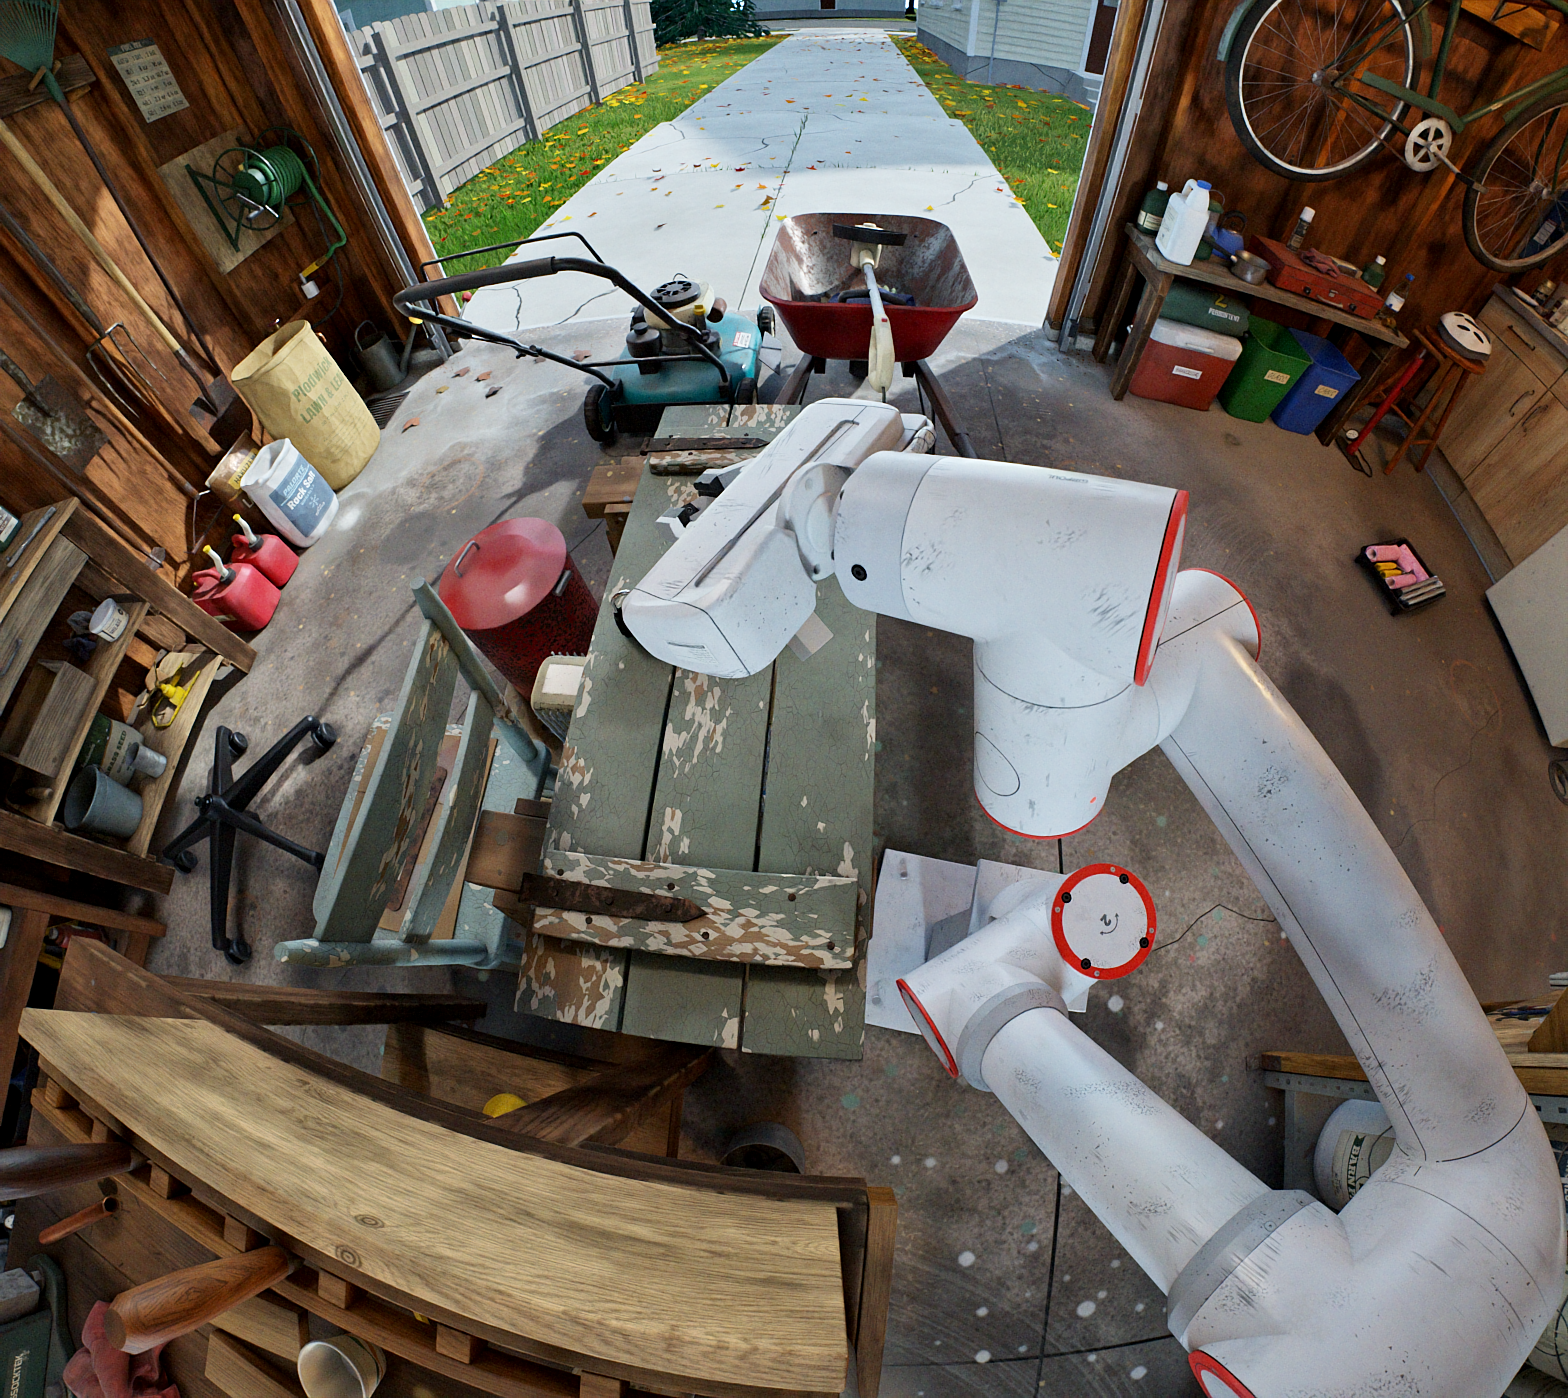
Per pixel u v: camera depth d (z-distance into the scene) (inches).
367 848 17.19
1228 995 40.28
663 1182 11.86
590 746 25.16
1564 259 40.11
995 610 8.52
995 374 79.51
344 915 16.37
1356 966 7.96
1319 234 57.11
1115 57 44.44
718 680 26.40
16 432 31.03
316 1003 24.82
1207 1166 9.38
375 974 44.06
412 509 71.86
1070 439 72.23
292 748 51.22
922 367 58.59
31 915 28.75
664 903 21.14
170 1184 6.47
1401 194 46.13
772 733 25.11
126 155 34.23
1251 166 52.38
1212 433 73.72
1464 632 55.89
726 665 10.95
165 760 48.81
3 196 23.09
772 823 23.30
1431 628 56.42
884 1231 11.04
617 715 25.81
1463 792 45.65
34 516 33.83
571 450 74.67
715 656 10.75
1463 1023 6.37
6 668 27.93
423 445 78.89
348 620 63.34
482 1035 35.58
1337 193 50.52
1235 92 36.99
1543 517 48.05
